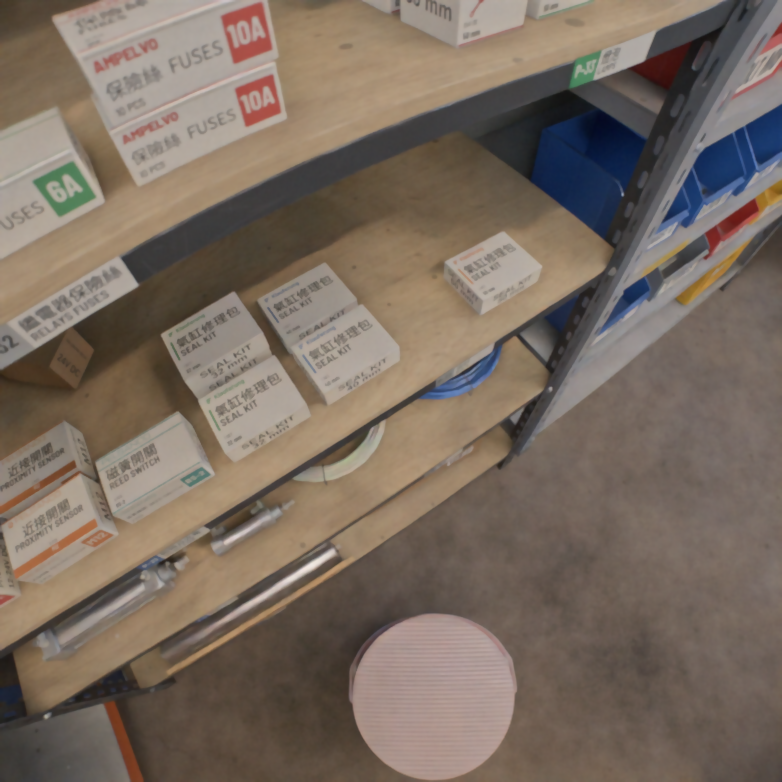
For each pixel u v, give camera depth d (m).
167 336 0.514
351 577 1.248
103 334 0.598
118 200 0.207
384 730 0.791
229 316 0.522
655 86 0.517
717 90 0.415
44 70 0.289
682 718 1.016
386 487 0.851
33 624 0.426
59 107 0.260
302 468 0.522
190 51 0.177
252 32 0.186
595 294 0.662
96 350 0.586
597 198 0.706
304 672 1.134
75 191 0.194
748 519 1.236
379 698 0.820
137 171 0.204
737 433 1.366
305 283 0.576
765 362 1.480
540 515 1.297
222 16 0.174
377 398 0.532
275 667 1.141
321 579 1.119
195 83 0.189
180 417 0.488
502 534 1.279
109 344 0.589
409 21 0.277
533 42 0.263
